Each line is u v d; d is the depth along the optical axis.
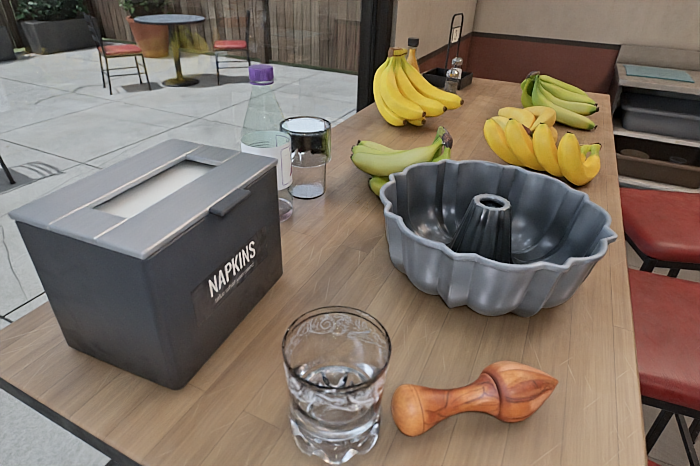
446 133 0.686
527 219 0.612
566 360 0.437
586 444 0.360
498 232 0.505
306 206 0.694
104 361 0.413
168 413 0.374
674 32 2.406
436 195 0.625
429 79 1.385
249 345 0.443
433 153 0.673
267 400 0.388
